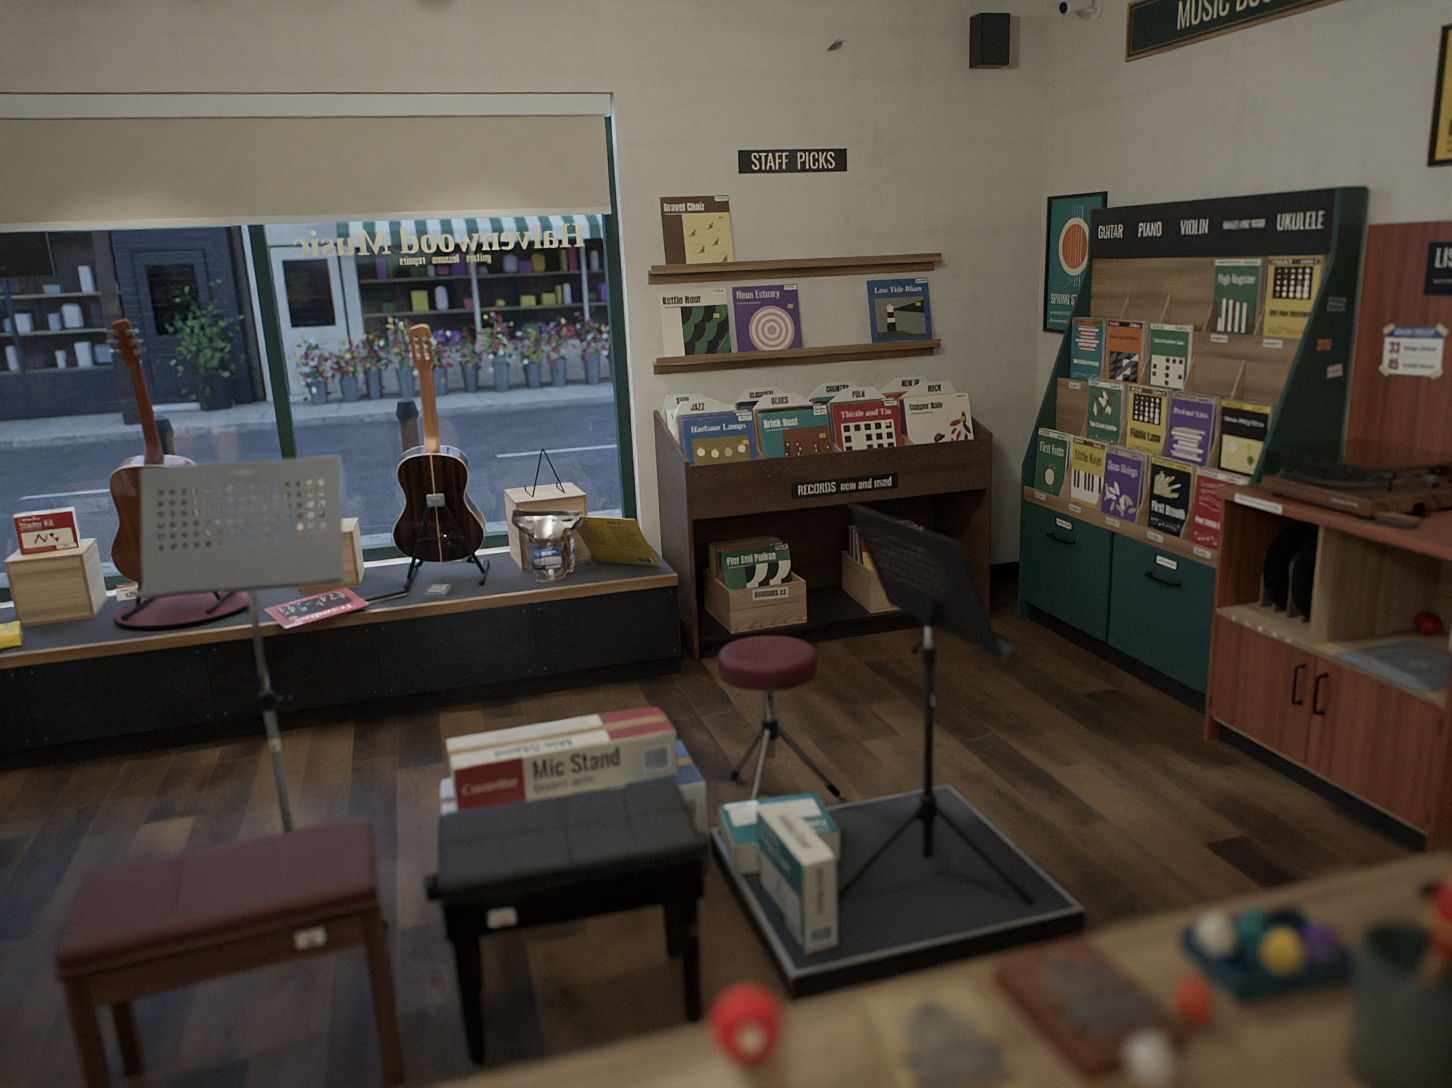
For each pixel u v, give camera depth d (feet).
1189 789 11.445
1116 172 15.609
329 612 13.529
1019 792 11.533
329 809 11.797
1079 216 16.517
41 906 10.183
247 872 7.546
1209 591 12.694
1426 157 10.949
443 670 14.158
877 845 10.121
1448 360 10.889
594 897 7.728
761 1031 3.856
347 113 14.393
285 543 9.139
